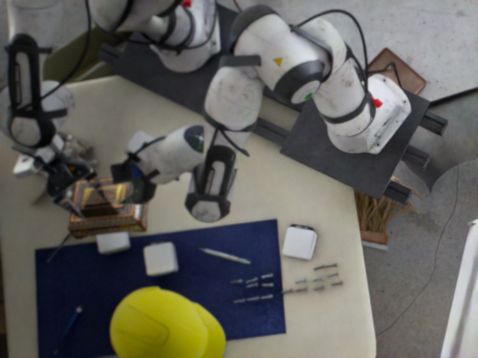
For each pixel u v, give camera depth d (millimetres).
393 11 3826
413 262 3636
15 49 2254
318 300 2794
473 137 3533
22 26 2261
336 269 2809
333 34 2238
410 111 2842
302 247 2798
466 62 3774
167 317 2648
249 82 2169
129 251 2845
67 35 3866
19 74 2283
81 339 2802
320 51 2224
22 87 2297
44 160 2466
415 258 3638
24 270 2855
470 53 3780
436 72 3771
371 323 2785
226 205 2400
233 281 2808
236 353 2776
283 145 2841
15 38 2258
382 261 3642
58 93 2415
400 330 3591
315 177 2866
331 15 3834
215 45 2900
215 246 2837
